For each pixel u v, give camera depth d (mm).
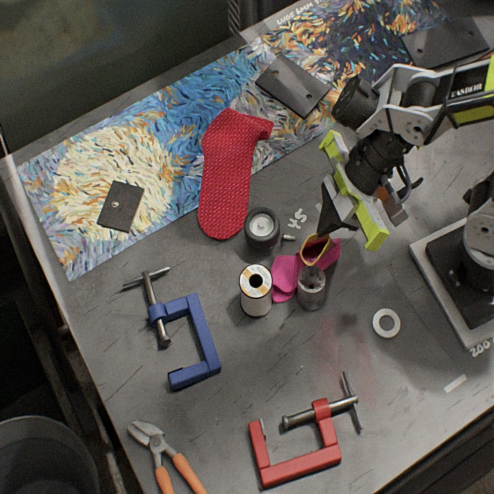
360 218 1257
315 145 1547
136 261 1437
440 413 1296
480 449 1922
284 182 1509
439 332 1361
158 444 1267
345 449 1272
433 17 1691
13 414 2244
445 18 1683
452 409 1298
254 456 1270
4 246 2357
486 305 1349
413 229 1455
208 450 1276
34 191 1511
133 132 1569
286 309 1387
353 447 1273
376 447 1272
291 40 1671
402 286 1403
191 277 1420
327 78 1622
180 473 1260
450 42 1649
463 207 1475
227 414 1303
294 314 1382
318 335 1363
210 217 1470
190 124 1576
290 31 1683
